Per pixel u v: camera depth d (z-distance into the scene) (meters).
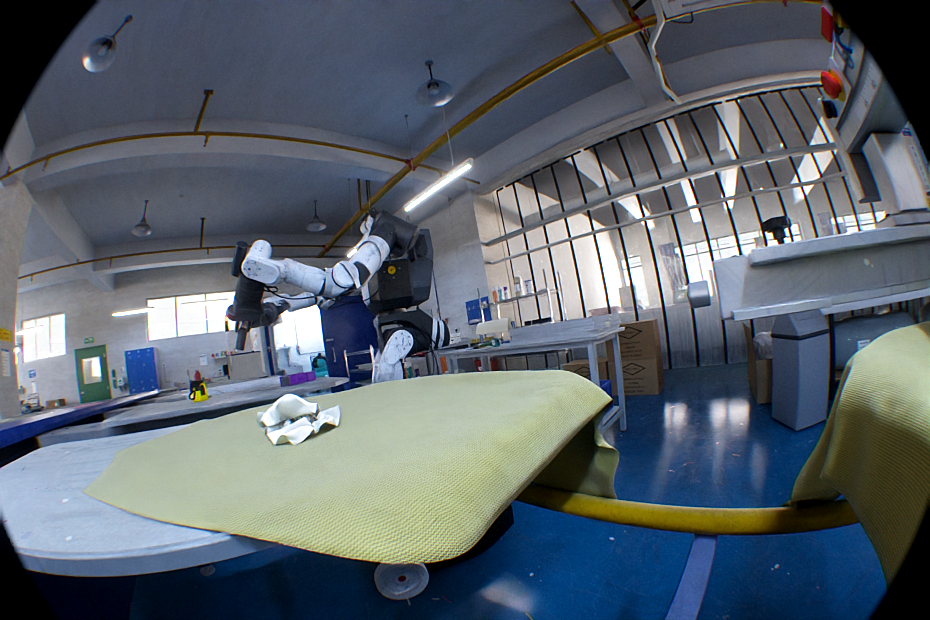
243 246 0.650
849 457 0.080
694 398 2.361
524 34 2.186
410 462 0.182
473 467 0.178
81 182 1.426
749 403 1.774
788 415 1.163
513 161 4.429
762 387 1.651
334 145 2.994
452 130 3.129
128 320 4.554
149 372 4.646
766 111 1.662
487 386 0.433
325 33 1.772
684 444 1.599
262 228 5.760
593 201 3.639
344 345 6.146
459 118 3.751
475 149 4.667
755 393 1.746
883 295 0.087
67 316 2.975
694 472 1.250
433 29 2.051
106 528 0.058
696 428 1.755
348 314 6.280
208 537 0.090
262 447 0.242
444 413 0.313
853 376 0.097
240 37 1.353
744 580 0.460
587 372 3.429
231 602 0.663
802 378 1.043
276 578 0.897
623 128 3.146
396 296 1.119
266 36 1.506
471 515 0.154
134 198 2.662
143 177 2.405
